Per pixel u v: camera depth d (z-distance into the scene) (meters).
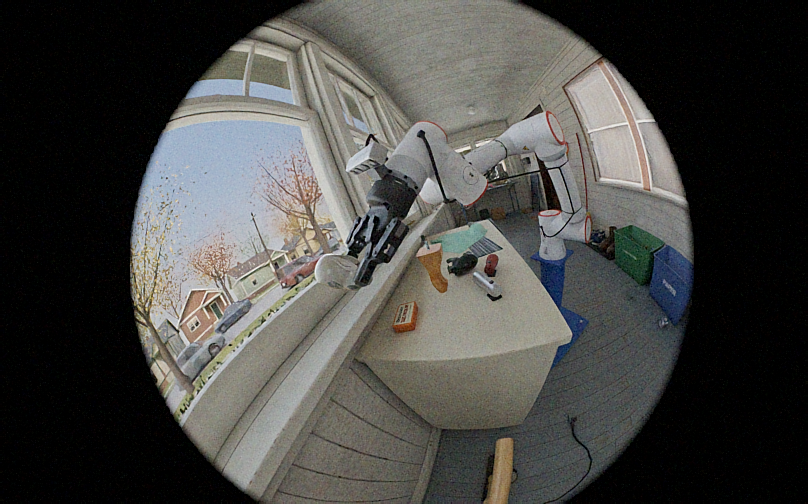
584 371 0.443
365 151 0.188
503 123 2.781
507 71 0.903
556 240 0.578
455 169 0.267
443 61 0.821
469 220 4.124
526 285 0.313
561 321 0.194
